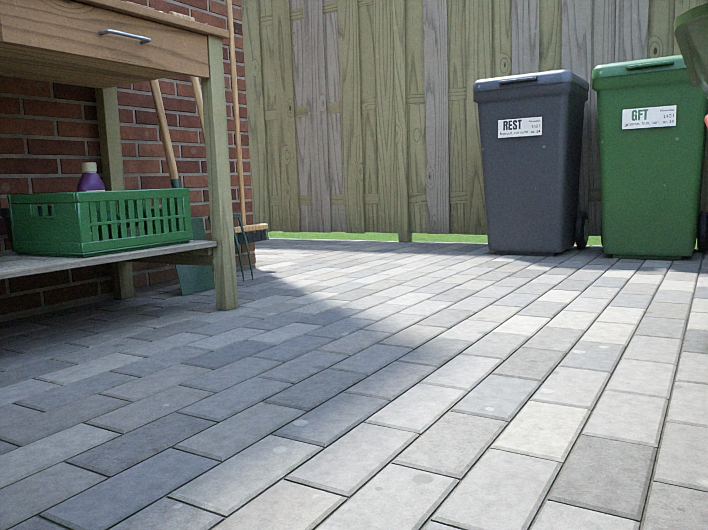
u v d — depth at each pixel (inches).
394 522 28.11
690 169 102.34
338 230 166.19
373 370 50.91
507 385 45.98
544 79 110.58
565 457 34.23
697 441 35.40
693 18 29.89
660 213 106.07
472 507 29.17
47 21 55.51
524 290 83.84
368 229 161.24
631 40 122.66
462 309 73.12
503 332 61.71
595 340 57.51
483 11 137.15
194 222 92.78
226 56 107.61
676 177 103.66
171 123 97.56
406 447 36.45
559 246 116.64
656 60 101.25
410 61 148.66
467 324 65.54
